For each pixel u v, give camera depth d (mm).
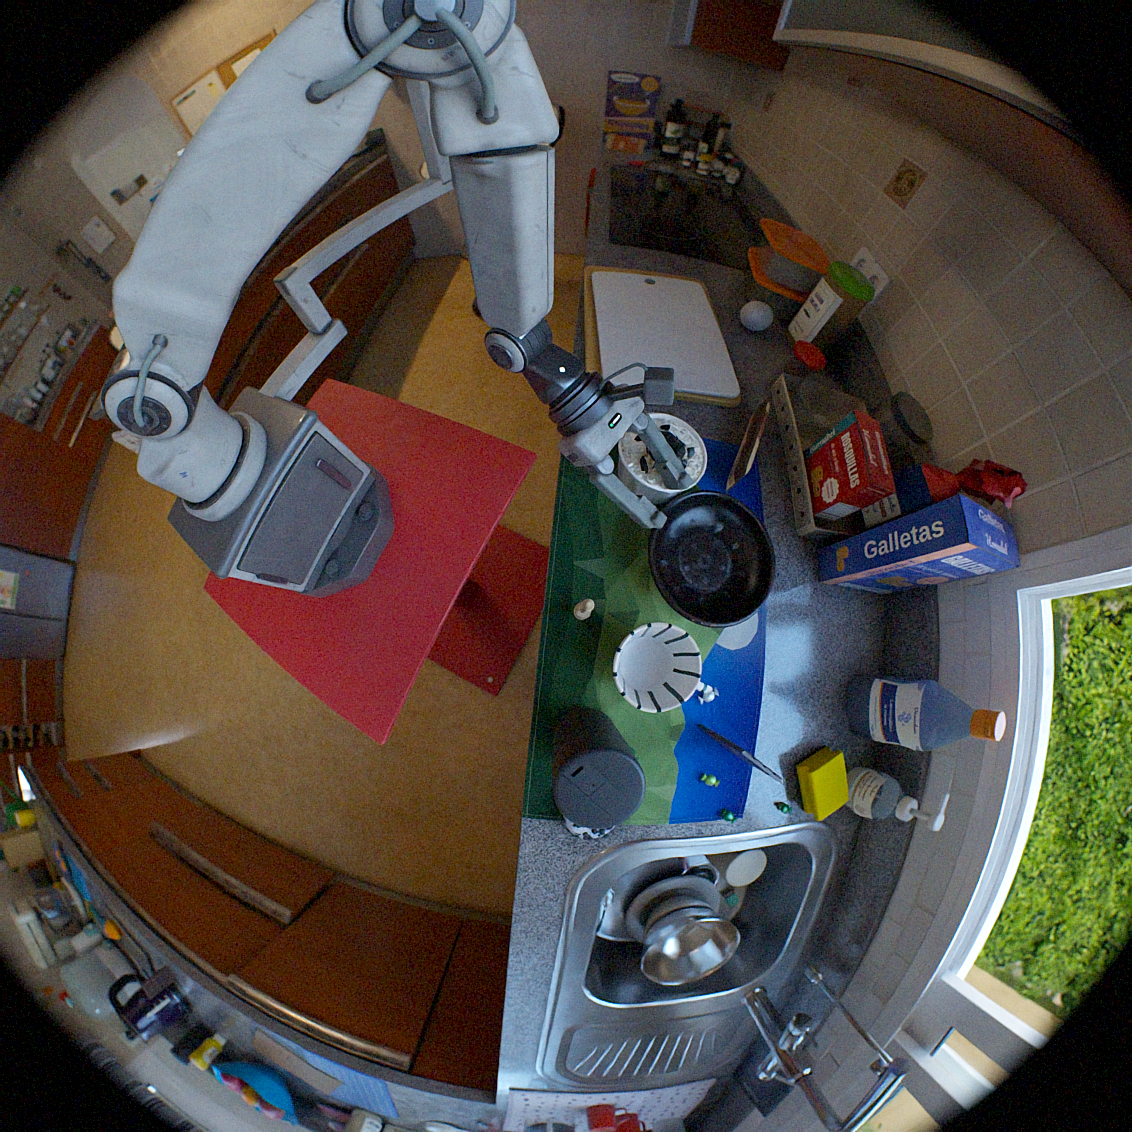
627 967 380
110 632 1214
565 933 331
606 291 526
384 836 1087
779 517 459
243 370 825
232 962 344
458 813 1122
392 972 567
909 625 372
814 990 236
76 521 1279
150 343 96
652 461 382
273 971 385
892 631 406
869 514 410
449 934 815
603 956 403
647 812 377
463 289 1665
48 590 978
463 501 482
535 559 1312
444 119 71
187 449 179
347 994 422
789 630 425
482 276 186
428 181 254
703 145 682
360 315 1394
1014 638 196
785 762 387
